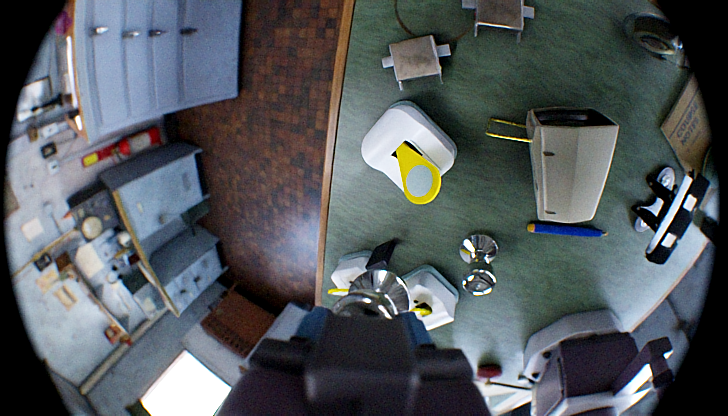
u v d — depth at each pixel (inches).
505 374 18.33
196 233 91.00
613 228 9.27
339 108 12.70
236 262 95.54
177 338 75.76
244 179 68.38
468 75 9.51
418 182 9.50
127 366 56.16
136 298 59.73
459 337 17.75
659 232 6.12
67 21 11.23
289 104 51.16
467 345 17.93
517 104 9.21
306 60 44.77
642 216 7.37
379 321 3.28
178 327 79.98
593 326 10.79
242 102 55.56
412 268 15.99
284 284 87.45
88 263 47.33
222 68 44.30
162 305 72.27
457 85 9.93
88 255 47.25
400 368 2.24
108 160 49.79
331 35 40.53
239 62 49.91
